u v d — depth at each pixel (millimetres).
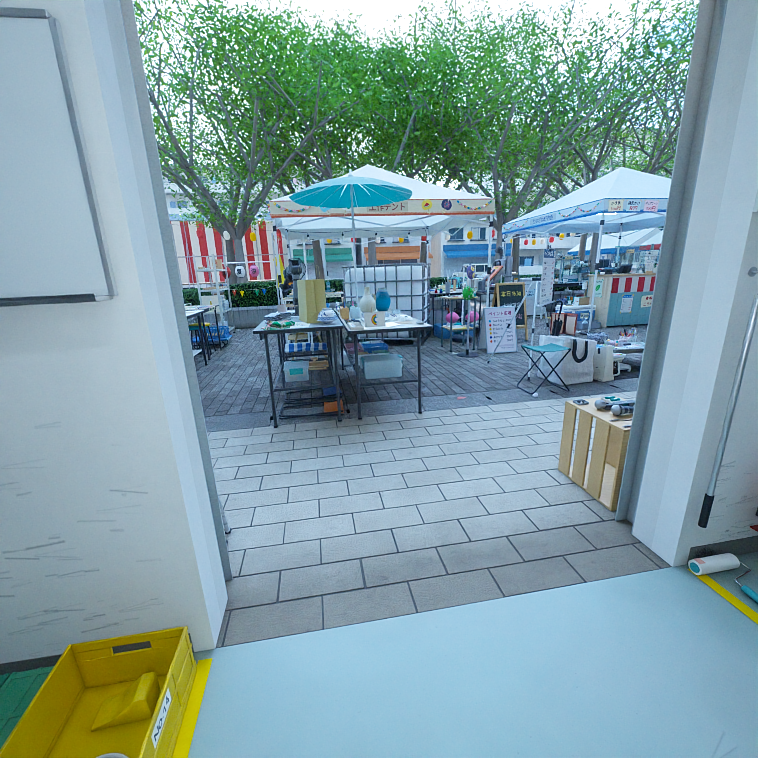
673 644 1069
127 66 838
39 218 746
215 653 1098
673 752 831
